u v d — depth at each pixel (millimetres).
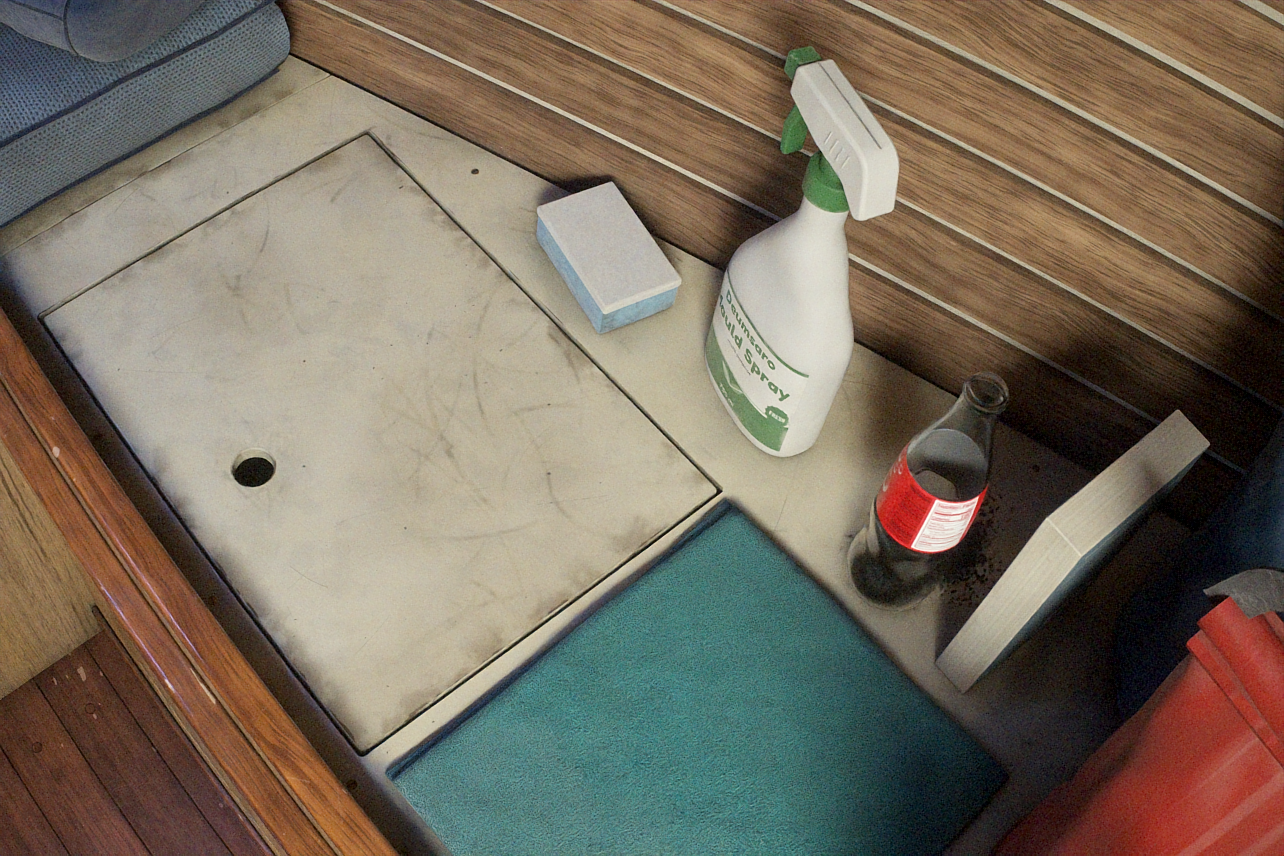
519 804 759
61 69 906
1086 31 766
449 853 749
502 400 913
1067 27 770
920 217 909
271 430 879
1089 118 812
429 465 880
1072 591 808
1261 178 766
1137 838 587
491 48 983
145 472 862
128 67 922
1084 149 815
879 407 946
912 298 949
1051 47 783
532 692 796
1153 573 842
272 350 912
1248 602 533
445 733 782
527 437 900
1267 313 828
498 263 976
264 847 1215
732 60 896
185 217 962
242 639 801
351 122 1028
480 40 983
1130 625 819
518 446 896
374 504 861
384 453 881
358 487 865
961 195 878
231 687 736
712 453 910
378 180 1001
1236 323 834
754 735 800
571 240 946
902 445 931
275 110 1027
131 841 1256
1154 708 593
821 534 887
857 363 963
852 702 816
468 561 848
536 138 1014
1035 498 922
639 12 905
